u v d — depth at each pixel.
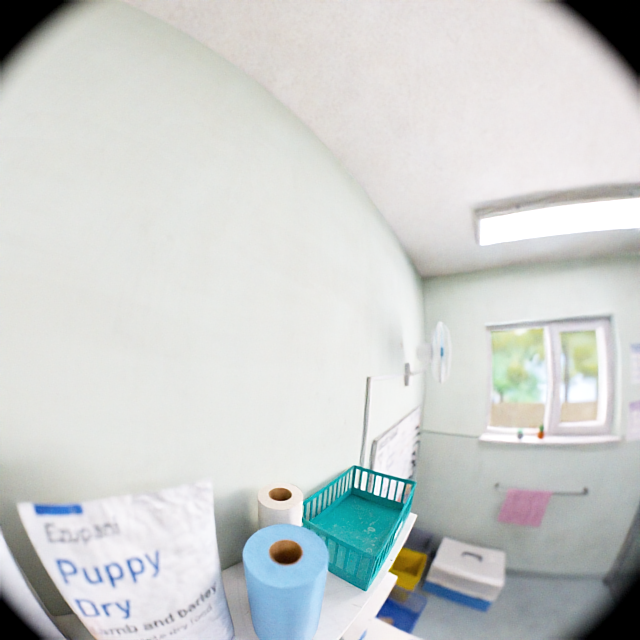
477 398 1.280
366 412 0.669
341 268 0.602
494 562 0.590
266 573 0.125
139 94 0.145
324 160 0.592
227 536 0.247
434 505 1.253
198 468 0.245
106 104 0.111
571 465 0.601
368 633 0.246
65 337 0.134
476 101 0.297
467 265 1.376
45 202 0.095
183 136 0.232
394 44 0.209
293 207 0.454
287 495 0.304
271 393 0.373
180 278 0.257
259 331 0.364
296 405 0.421
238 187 0.333
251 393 0.340
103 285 0.173
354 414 0.608
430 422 1.503
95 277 0.164
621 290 0.490
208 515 0.143
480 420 1.222
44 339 0.113
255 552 0.155
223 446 0.285
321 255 0.528
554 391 0.889
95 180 0.142
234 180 0.325
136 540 0.079
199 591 0.085
